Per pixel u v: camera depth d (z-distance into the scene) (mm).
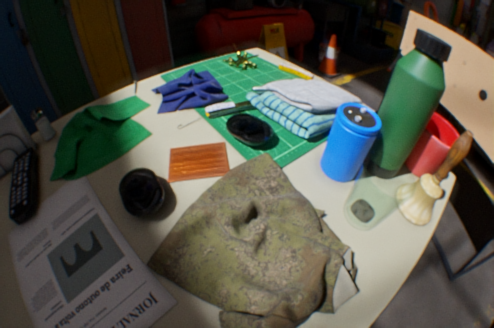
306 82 446
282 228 250
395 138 264
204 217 263
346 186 315
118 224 276
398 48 3344
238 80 529
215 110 414
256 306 196
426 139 267
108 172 339
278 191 308
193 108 450
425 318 644
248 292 208
